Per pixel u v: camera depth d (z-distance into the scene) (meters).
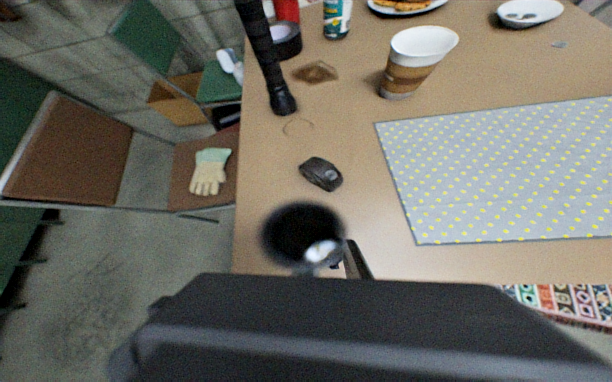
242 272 0.280
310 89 0.421
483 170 0.283
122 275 1.049
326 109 0.388
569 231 0.234
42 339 0.974
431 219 0.267
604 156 0.264
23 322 1.030
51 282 1.104
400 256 0.255
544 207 0.250
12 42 1.066
